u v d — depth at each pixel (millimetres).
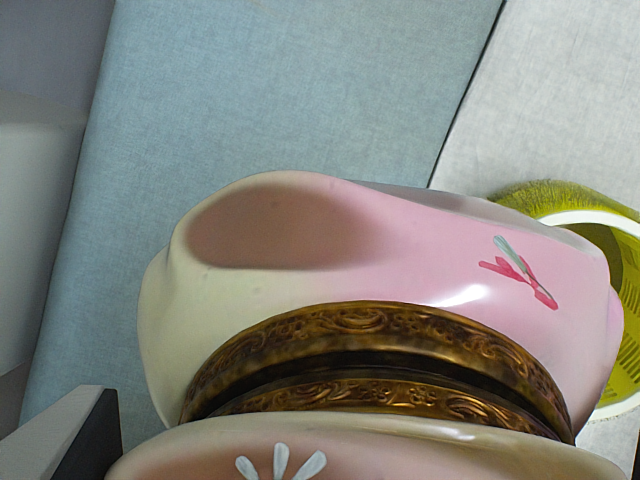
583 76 278
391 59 287
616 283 287
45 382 322
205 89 297
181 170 302
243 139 298
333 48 289
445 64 285
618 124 279
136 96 301
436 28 284
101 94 306
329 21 288
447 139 287
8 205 290
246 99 296
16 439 102
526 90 278
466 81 285
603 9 274
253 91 295
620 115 279
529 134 283
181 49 296
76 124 337
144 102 301
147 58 299
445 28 284
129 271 310
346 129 293
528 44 274
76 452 102
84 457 103
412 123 290
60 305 317
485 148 284
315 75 291
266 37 292
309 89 292
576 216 225
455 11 283
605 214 224
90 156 308
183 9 294
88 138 309
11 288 314
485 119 282
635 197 282
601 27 276
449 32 284
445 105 287
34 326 348
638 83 277
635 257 265
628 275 279
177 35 296
